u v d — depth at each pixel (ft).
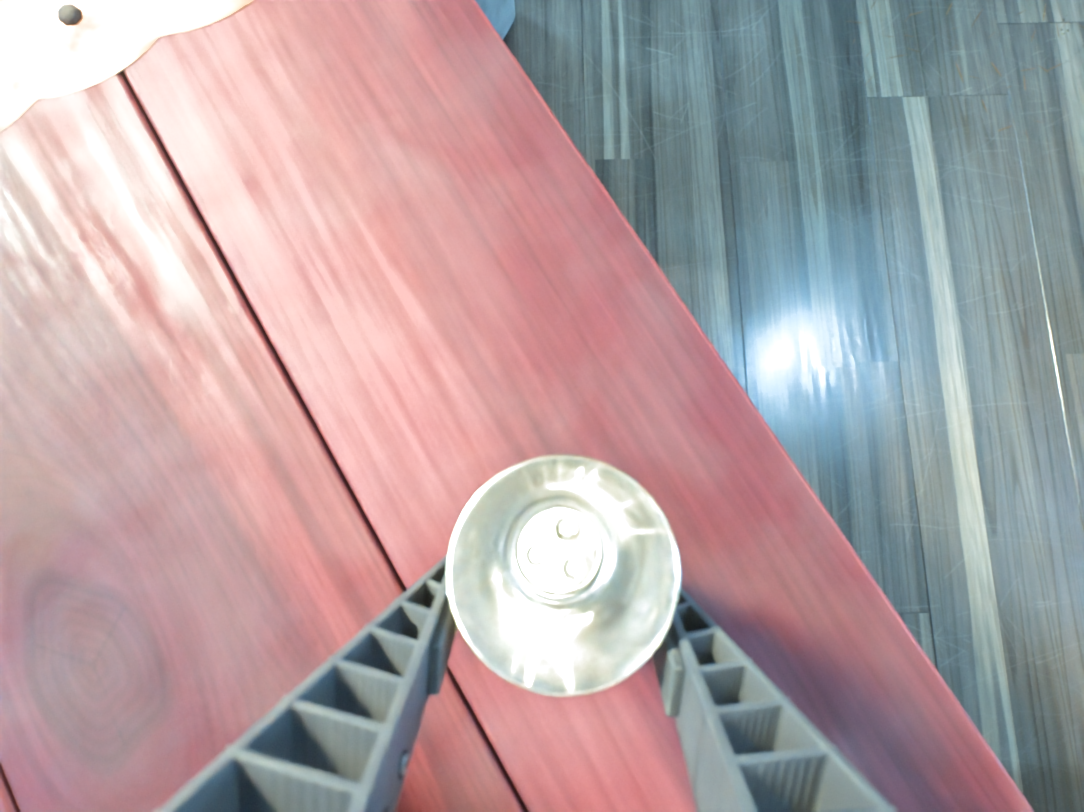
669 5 2.700
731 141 2.576
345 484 0.641
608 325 0.663
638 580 0.414
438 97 0.717
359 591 0.616
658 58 2.653
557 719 0.592
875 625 0.603
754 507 0.626
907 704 0.590
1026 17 2.662
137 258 0.685
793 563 0.615
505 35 2.685
